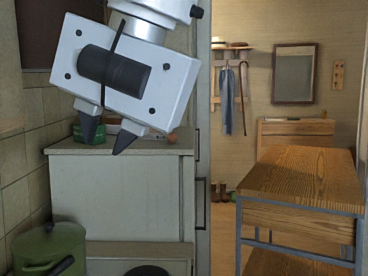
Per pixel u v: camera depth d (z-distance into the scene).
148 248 1.196
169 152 1.193
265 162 1.881
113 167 1.217
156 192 1.221
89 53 0.282
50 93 1.340
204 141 2.073
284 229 1.438
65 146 1.263
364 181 2.060
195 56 2.008
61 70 0.305
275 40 3.804
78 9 0.530
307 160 1.918
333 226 1.351
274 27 3.782
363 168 2.070
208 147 2.078
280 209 1.433
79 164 1.224
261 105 3.931
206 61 1.994
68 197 1.248
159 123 0.285
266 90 3.899
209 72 2.017
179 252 1.166
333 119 3.900
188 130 1.599
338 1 3.697
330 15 3.724
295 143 3.715
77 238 0.977
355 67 3.793
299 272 1.695
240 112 3.961
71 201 1.250
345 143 3.935
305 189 1.438
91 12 0.529
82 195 1.243
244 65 3.839
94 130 0.327
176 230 1.239
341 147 3.946
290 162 1.877
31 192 1.192
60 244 0.938
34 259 0.897
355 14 3.707
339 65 3.787
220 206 3.721
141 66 0.275
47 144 1.313
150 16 0.268
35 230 1.014
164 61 0.276
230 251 2.777
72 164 1.226
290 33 3.781
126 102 0.291
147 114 0.287
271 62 3.845
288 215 1.422
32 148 1.197
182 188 1.222
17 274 0.925
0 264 1.020
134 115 0.290
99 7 0.527
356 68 3.794
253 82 3.895
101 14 0.528
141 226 1.246
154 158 1.201
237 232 1.509
